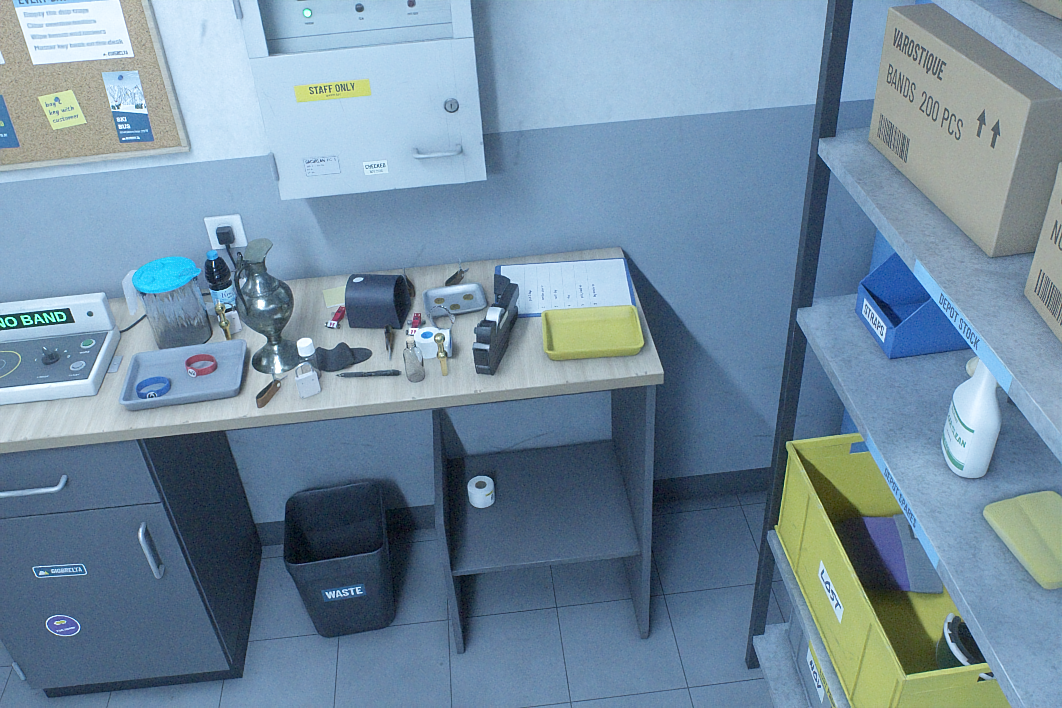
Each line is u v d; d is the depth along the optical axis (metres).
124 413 1.972
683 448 2.821
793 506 1.998
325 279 2.348
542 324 2.088
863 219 2.413
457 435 2.707
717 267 2.457
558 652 2.532
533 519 2.489
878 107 1.509
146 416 1.960
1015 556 1.285
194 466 2.315
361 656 2.556
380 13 1.916
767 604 2.301
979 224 1.273
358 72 1.894
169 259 2.124
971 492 1.387
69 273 2.288
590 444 2.706
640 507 2.311
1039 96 1.139
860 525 2.079
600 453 2.674
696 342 2.593
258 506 2.796
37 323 2.117
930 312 1.597
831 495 2.080
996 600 1.232
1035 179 1.199
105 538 2.120
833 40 1.486
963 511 1.359
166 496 2.096
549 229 2.345
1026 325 1.139
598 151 2.235
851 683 1.766
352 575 2.453
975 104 1.241
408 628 2.622
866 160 1.509
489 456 2.691
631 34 2.079
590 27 2.061
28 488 2.014
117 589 2.220
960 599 1.247
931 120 1.352
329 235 2.297
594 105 2.167
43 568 2.157
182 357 2.104
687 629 2.566
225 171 2.174
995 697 1.593
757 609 2.309
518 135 2.192
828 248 2.455
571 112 2.172
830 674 1.839
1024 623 1.201
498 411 2.670
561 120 2.181
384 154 2.002
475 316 2.181
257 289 1.958
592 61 2.106
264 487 2.754
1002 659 1.161
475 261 2.374
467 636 2.590
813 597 1.932
